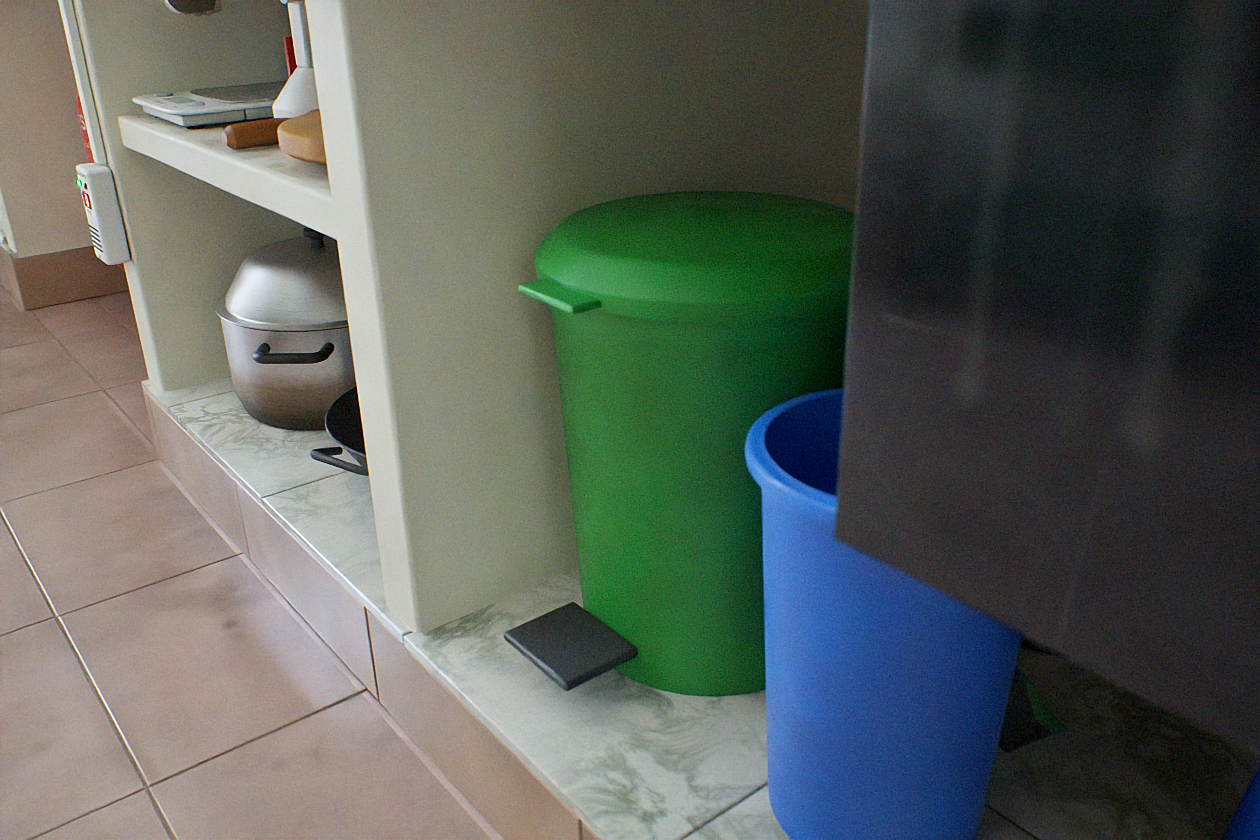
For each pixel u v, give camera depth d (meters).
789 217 0.714
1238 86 0.250
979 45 0.299
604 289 0.644
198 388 1.329
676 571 0.722
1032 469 0.323
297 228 1.360
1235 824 0.568
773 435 0.604
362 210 0.710
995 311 0.319
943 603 0.523
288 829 0.808
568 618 0.789
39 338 1.848
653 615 0.746
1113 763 0.700
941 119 0.315
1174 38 0.258
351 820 0.815
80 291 2.039
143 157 1.221
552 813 0.708
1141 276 0.281
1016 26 0.289
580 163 0.800
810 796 0.609
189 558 1.170
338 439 1.029
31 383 1.655
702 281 0.628
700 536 0.706
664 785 0.690
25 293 1.981
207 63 1.232
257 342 1.161
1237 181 0.256
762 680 0.769
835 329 0.661
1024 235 0.304
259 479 1.098
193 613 1.073
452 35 0.705
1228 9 0.247
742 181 0.911
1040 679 0.781
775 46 0.886
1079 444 0.308
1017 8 0.287
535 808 0.729
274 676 0.978
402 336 0.752
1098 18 0.271
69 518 1.258
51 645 1.028
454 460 0.814
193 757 0.882
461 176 0.742
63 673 0.987
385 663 0.896
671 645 0.753
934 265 0.331
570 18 0.756
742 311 0.625
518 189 0.774
